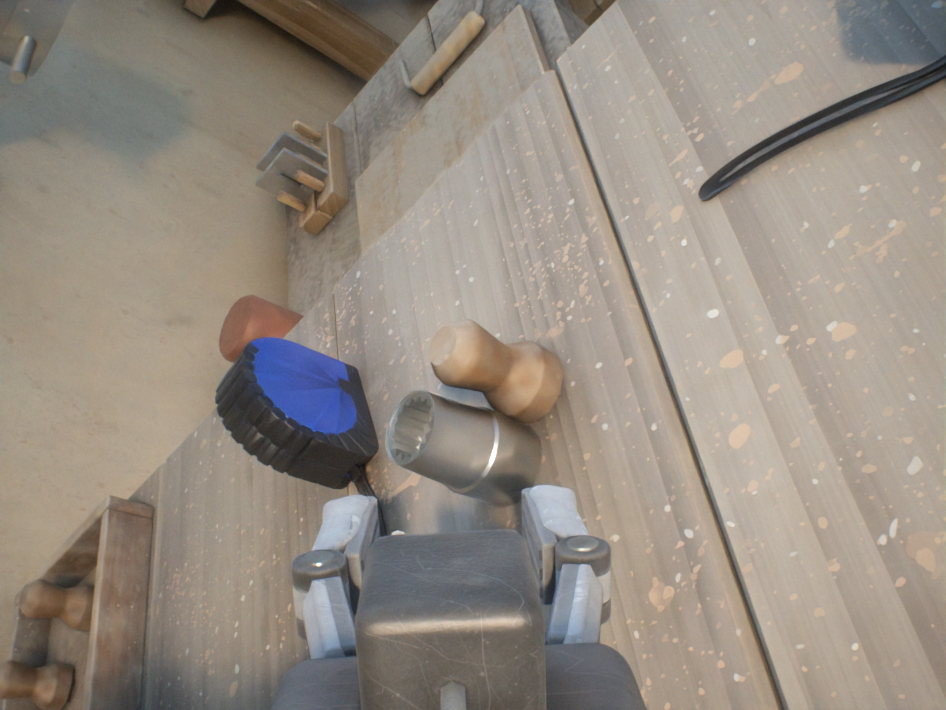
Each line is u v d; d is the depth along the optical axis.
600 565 0.190
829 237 0.249
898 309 0.226
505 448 0.296
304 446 0.358
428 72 0.919
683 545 0.252
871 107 0.250
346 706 0.124
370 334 0.420
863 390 0.227
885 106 0.249
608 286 0.310
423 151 0.875
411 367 0.385
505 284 0.355
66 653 0.565
